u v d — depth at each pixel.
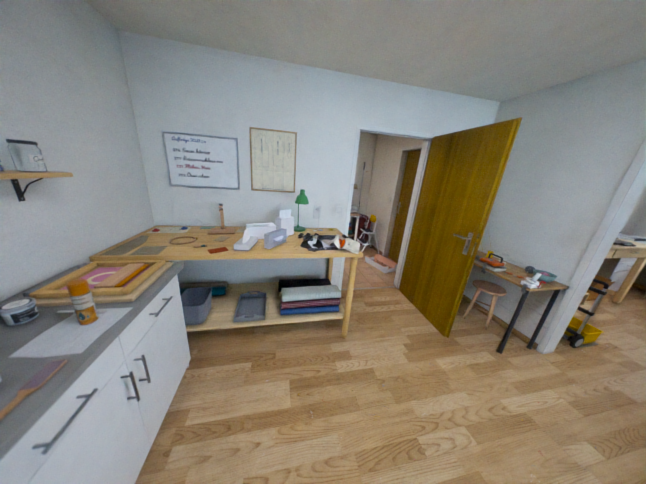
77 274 1.052
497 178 1.587
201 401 1.351
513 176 2.194
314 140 2.060
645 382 1.735
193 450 1.118
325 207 2.305
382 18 1.234
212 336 1.867
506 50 1.441
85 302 0.765
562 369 1.799
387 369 1.673
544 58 1.499
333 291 1.945
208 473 1.039
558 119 1.848
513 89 2.008
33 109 1.005
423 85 2.062
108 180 1.454
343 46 1.531
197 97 1.762
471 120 2.329
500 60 1.561
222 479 1.023
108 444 0.793
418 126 2.228
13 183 0.925
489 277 2.434
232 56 1.722
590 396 1.580
